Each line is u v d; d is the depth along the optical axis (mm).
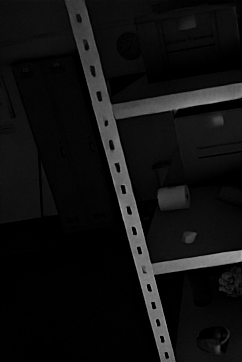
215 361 1124
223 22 1035
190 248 967
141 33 1047
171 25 1040
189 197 1215
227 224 1053
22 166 4629
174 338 2610
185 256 936
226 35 1045
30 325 2989
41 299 3290
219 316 1298
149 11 4122
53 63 3825
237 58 1063
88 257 3831
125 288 3240
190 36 1047
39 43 4204
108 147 837
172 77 1082
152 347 2567
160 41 1051
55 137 4054
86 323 2903
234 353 1140
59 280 3524
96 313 2994
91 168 4165
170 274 3324
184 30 1043
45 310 3137
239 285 1369
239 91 808
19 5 4084
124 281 3338
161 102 812
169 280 3244
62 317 3017
